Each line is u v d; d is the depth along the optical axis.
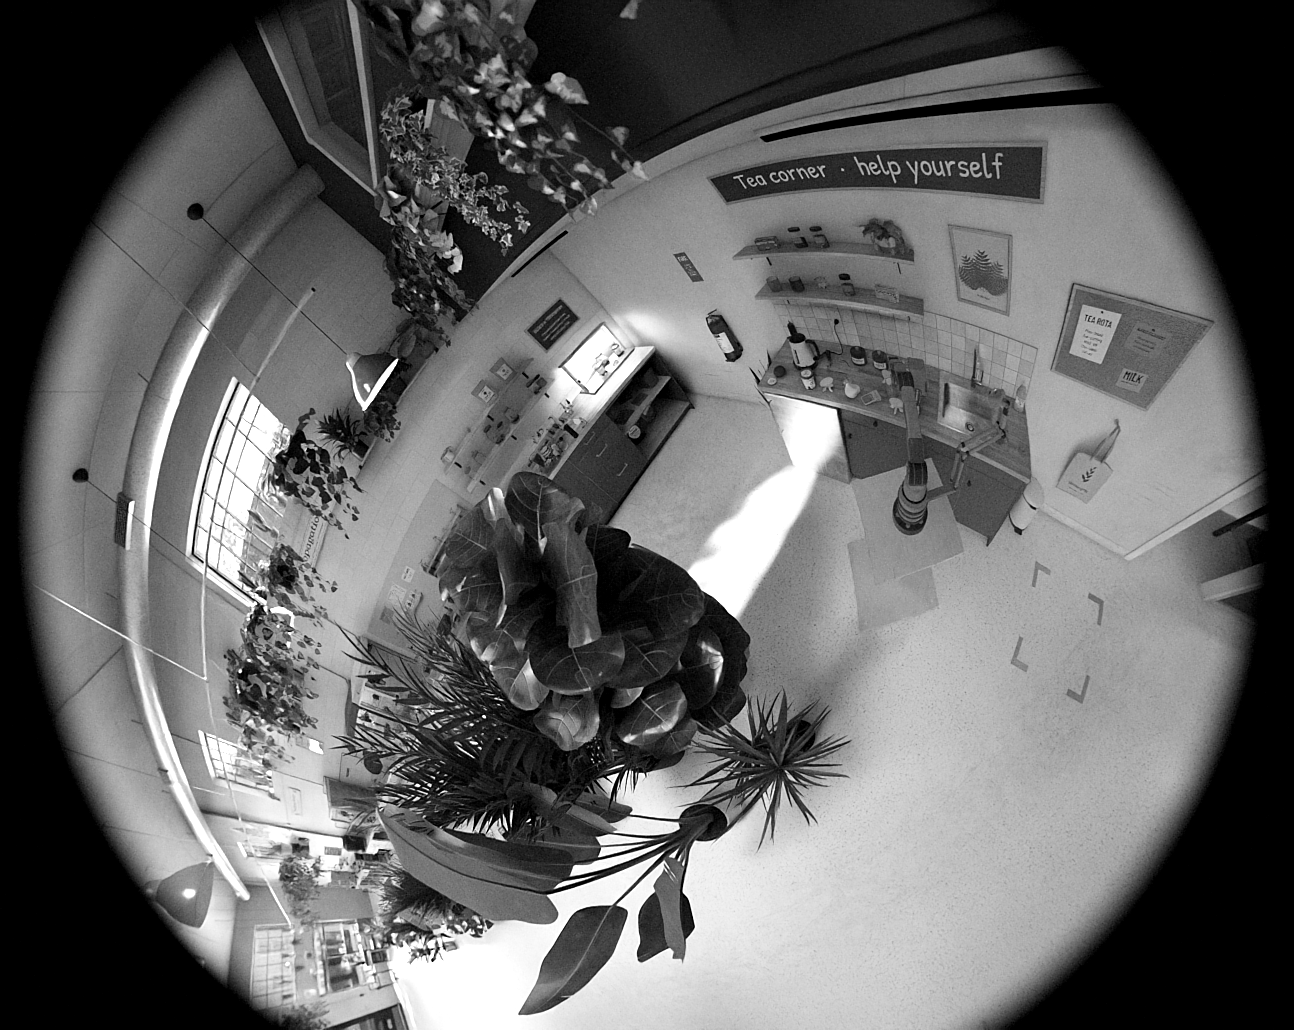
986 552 1.261
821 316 1.688
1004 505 0.937
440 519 2.907
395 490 2.507
